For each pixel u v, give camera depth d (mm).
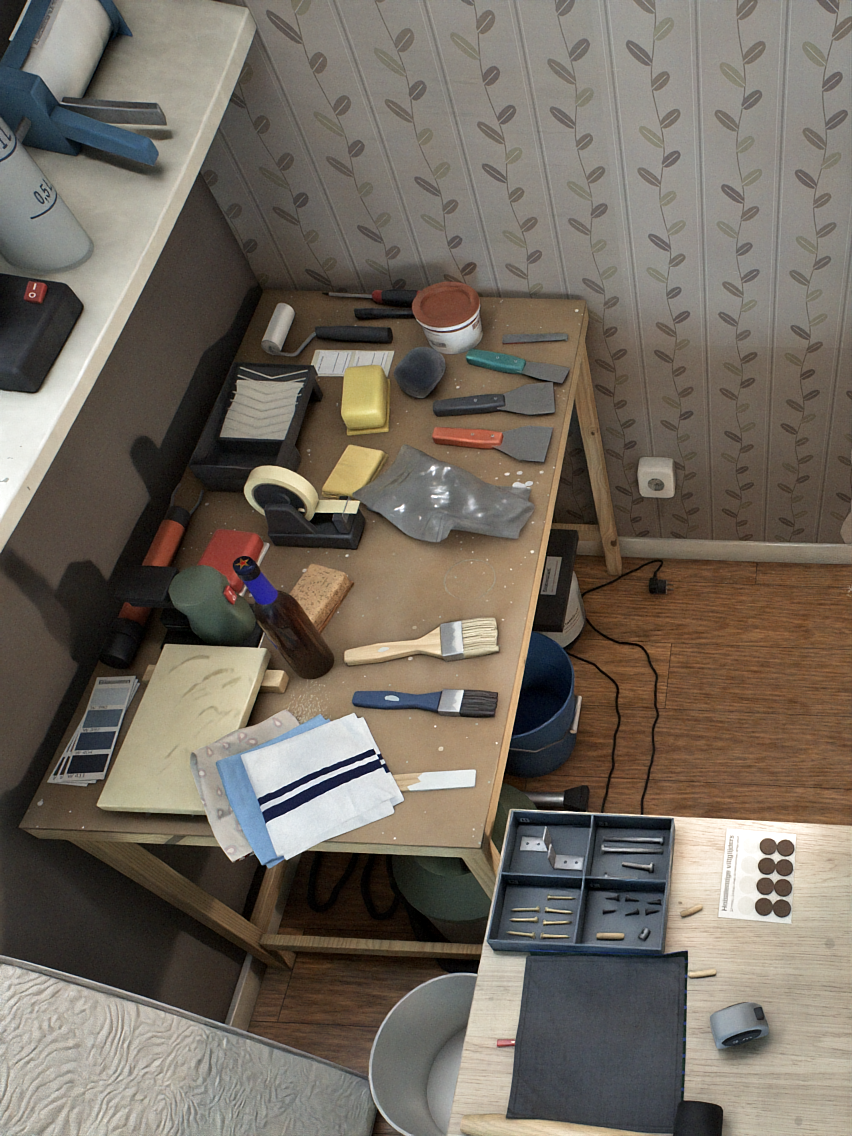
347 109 1563
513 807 1785
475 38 1462
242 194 1700
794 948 1191
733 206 1646
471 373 1705
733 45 1441
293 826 1268
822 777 2133
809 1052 1130
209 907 1647
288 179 1668
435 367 1649
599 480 2137
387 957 1957
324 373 1710
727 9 1405
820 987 1167
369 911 1993
